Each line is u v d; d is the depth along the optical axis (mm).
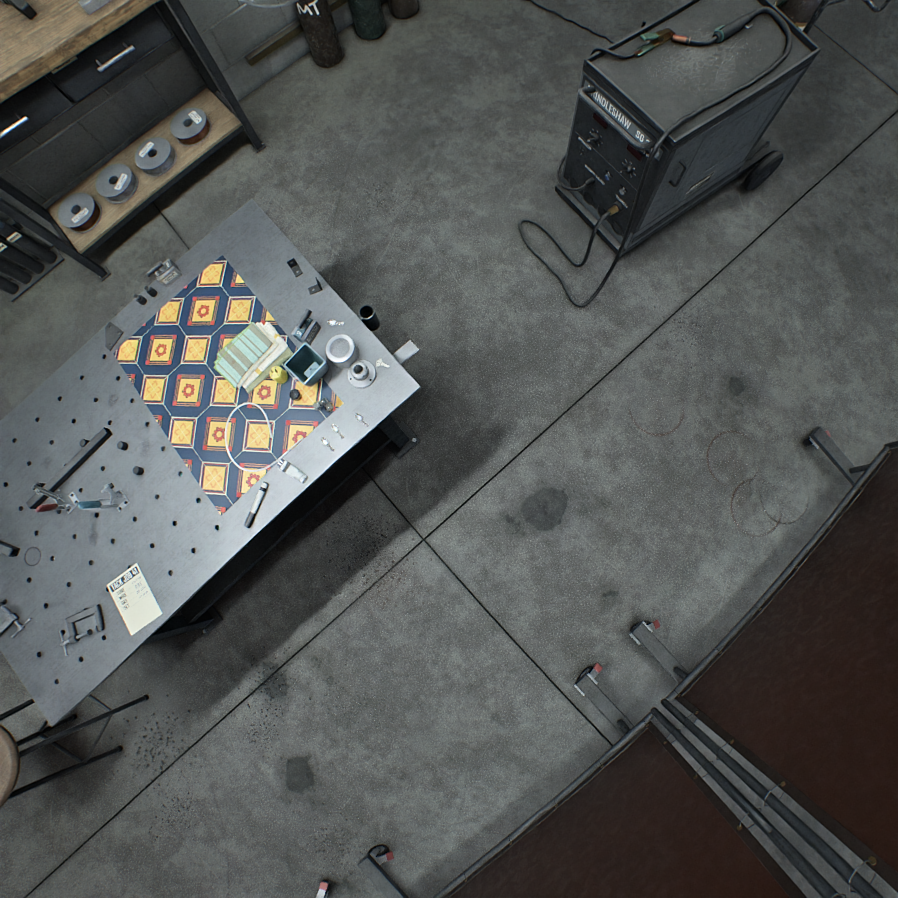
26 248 2265
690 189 2069
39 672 1287
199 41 1879
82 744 2043
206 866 1967
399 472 2252
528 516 2226
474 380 2318
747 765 2053
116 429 1402
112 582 1329
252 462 1387
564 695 2112
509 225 2443
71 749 2038
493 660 2130
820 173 2527
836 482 2254
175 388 1420
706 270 2416
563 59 2630
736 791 1075
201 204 2472
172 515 1364
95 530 1354
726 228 2457
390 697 2102
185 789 2019
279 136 2539
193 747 2050
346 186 2481
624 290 2392
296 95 2587
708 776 2046
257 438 1398
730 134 1785
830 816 900
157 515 1363
